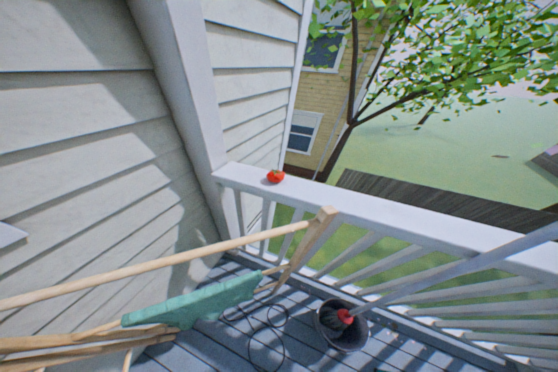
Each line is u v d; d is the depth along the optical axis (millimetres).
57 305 402
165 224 601
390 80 4529
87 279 200
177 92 386
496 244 388
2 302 178
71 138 307
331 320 867
